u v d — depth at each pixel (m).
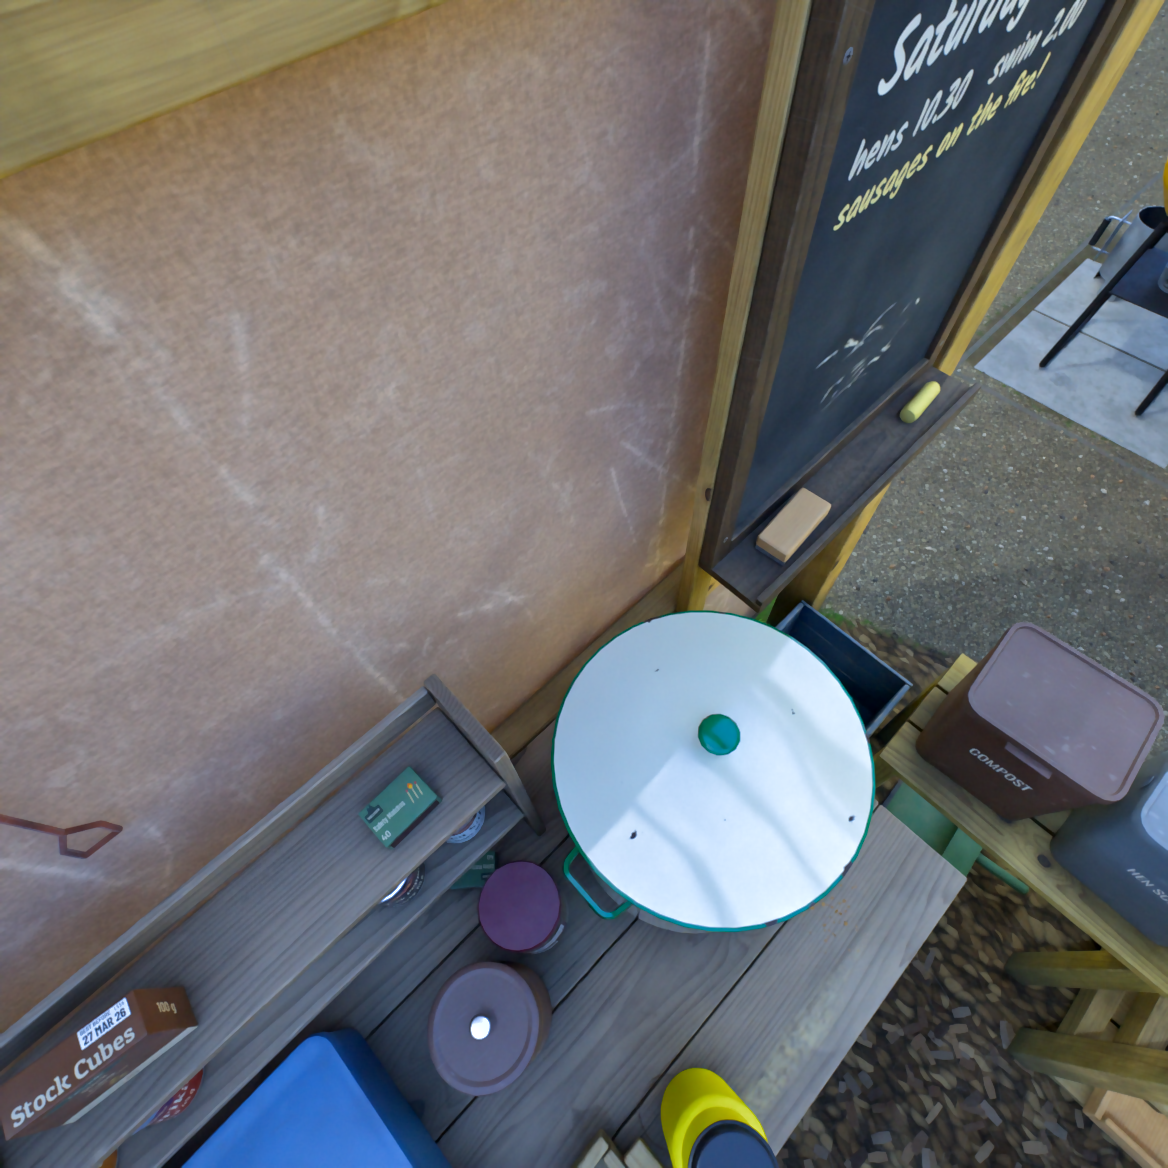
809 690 0.591
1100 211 2.855
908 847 0.749
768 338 0.513
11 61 0.174
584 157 0.398
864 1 0.340
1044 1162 1.276
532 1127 0.632
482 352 0.441
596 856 0.534
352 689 0.587
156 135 0.247
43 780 0.399
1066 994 1.413
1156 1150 1.216
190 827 0.539
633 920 0.723
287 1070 0.589
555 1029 0.672
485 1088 0.544
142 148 0.246
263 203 0.288
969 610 1.892
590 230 0.441
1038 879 1.128
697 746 0.554
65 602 0.337
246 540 0.397
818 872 0.520
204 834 0.560
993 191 0.706
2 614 0.318
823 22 0.345
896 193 0.535
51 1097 0.389
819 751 0.558
